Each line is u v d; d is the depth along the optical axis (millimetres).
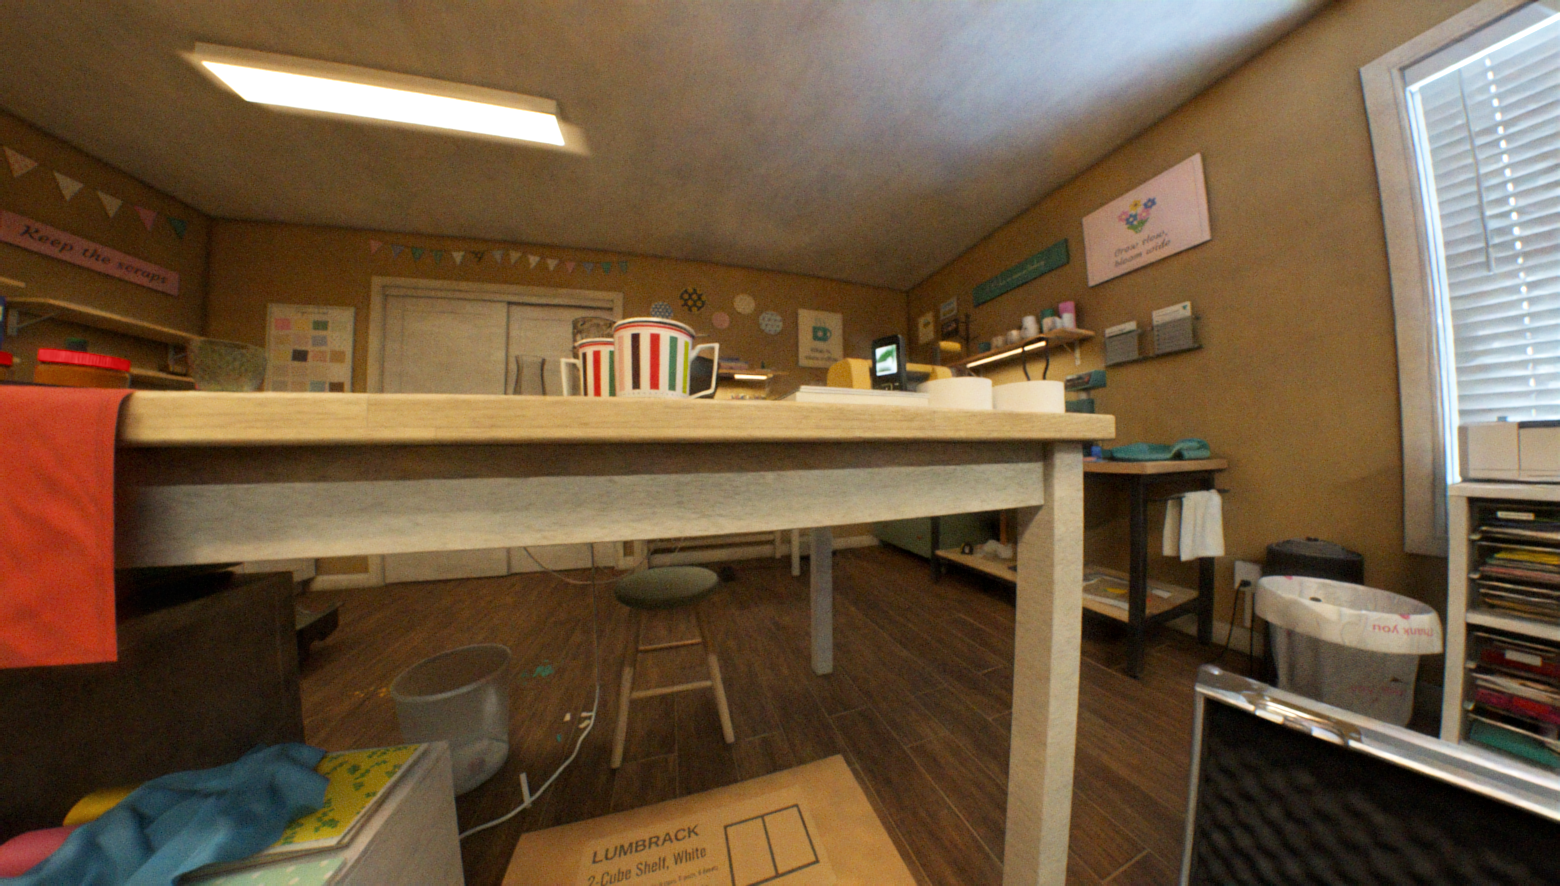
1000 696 1127
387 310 2155
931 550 2219
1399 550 923
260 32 1017
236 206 1779
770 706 1128
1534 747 591
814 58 1266
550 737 969
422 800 428
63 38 936
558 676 1267
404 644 1434
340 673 1205
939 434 365
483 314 2341
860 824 627
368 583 2075
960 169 1829
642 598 938
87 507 170
